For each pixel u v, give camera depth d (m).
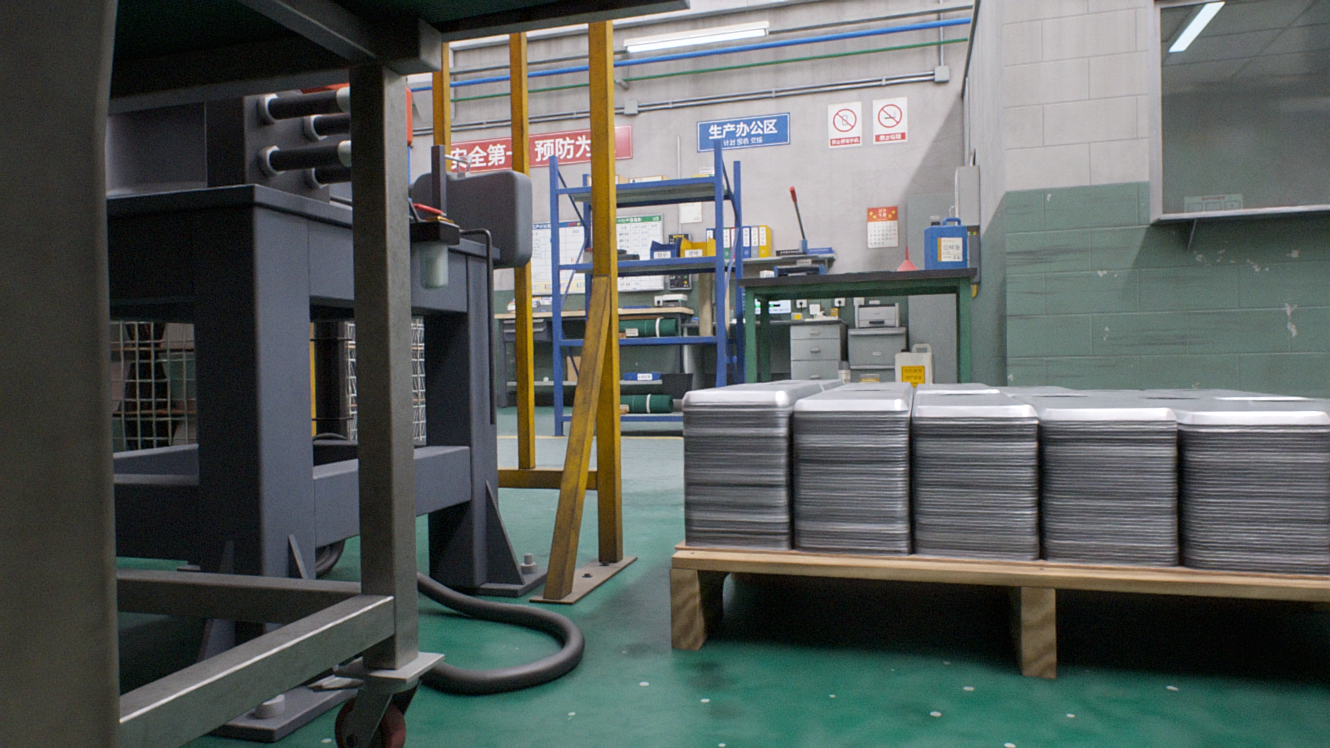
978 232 6.048
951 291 4.784
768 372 5.078
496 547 1.543
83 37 0.105
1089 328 4.080
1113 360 4.053
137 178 1.220
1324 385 3.815
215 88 0.889
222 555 1.039
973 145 6.435
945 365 7.323
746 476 1.233
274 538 1.041
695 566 1.213
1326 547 1.030
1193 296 3.954
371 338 0.835
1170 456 1.083
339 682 0.887
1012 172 4.165
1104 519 1.104
